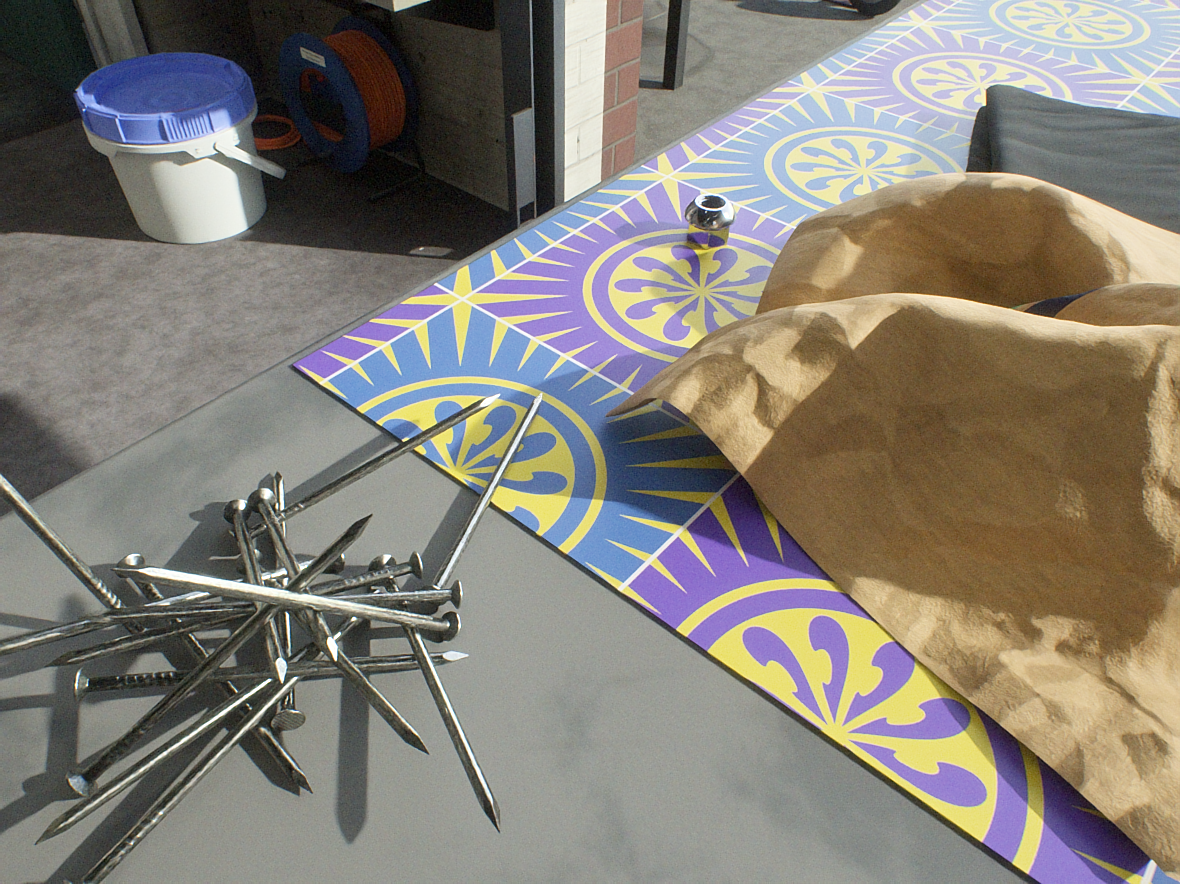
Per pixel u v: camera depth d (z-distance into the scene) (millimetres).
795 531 293
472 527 291
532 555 290
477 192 1942
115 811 229
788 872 220
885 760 240
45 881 217
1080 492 252
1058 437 252
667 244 424
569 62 1598
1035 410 255
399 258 1773
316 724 247
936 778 237
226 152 1685
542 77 1603
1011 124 475
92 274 1714
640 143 2148
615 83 1726
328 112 1858
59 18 2057
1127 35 623
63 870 219
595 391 347
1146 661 258
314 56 1789
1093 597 259
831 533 287
